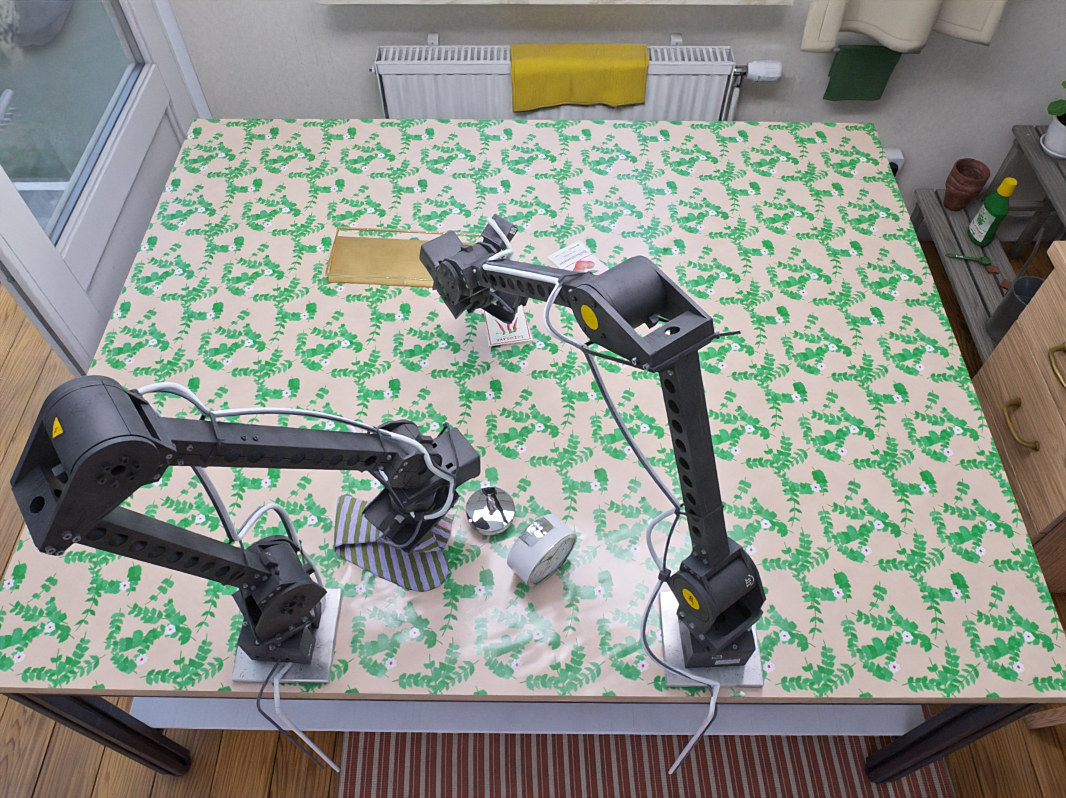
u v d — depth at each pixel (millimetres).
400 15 2016
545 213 1647
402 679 1106
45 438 689
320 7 1998
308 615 1047
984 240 2249
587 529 1237
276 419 1354
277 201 1669
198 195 1680
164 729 1746
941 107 2230
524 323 1473
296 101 2219
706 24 2035
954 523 1243
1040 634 1141
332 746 1728
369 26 2040
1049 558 1759
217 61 2118
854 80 2088
